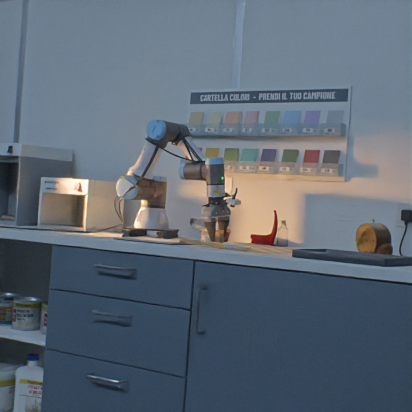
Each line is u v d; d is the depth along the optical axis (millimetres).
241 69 3211
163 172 3402
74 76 3697
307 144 3031
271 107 3121
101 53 3614
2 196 3810
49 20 3797
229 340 2463
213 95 3269
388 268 2201
